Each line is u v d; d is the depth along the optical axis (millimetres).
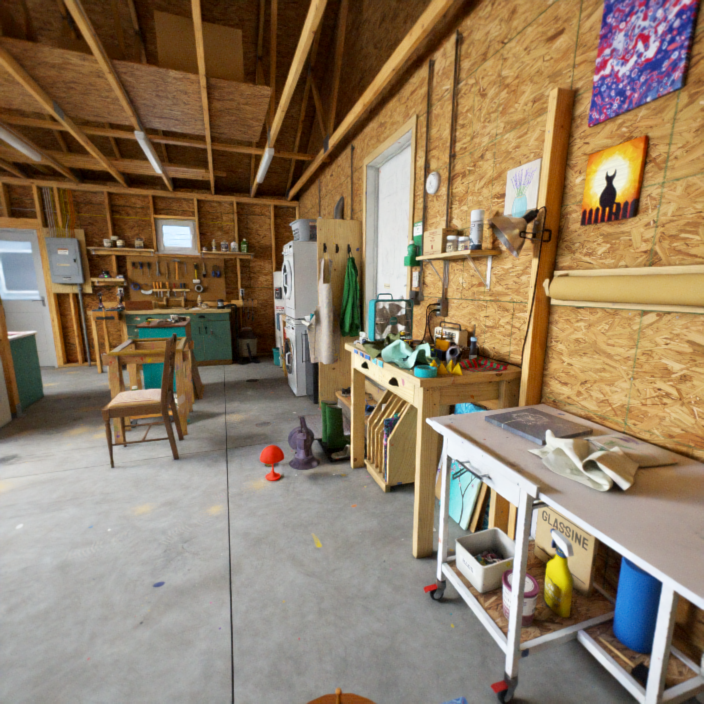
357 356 2449
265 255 6693
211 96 3118
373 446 2598
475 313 2176
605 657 1177
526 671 1311
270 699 1220
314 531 2019
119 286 5985
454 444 1404
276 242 6713
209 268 6289
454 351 1886
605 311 1445
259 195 6486
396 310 2553
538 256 1616
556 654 1372
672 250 1227
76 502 2295
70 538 1977
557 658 1358
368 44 3399
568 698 1232
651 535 808
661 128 1242
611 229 1407
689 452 1216
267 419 3669
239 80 3003
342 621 1490
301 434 2768
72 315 5821
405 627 1466
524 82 1756
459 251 1972
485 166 2030
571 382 1602
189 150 5534
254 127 3714
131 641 1415
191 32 2851
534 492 967
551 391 1702
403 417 2309
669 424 1264
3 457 2887
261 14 3954
